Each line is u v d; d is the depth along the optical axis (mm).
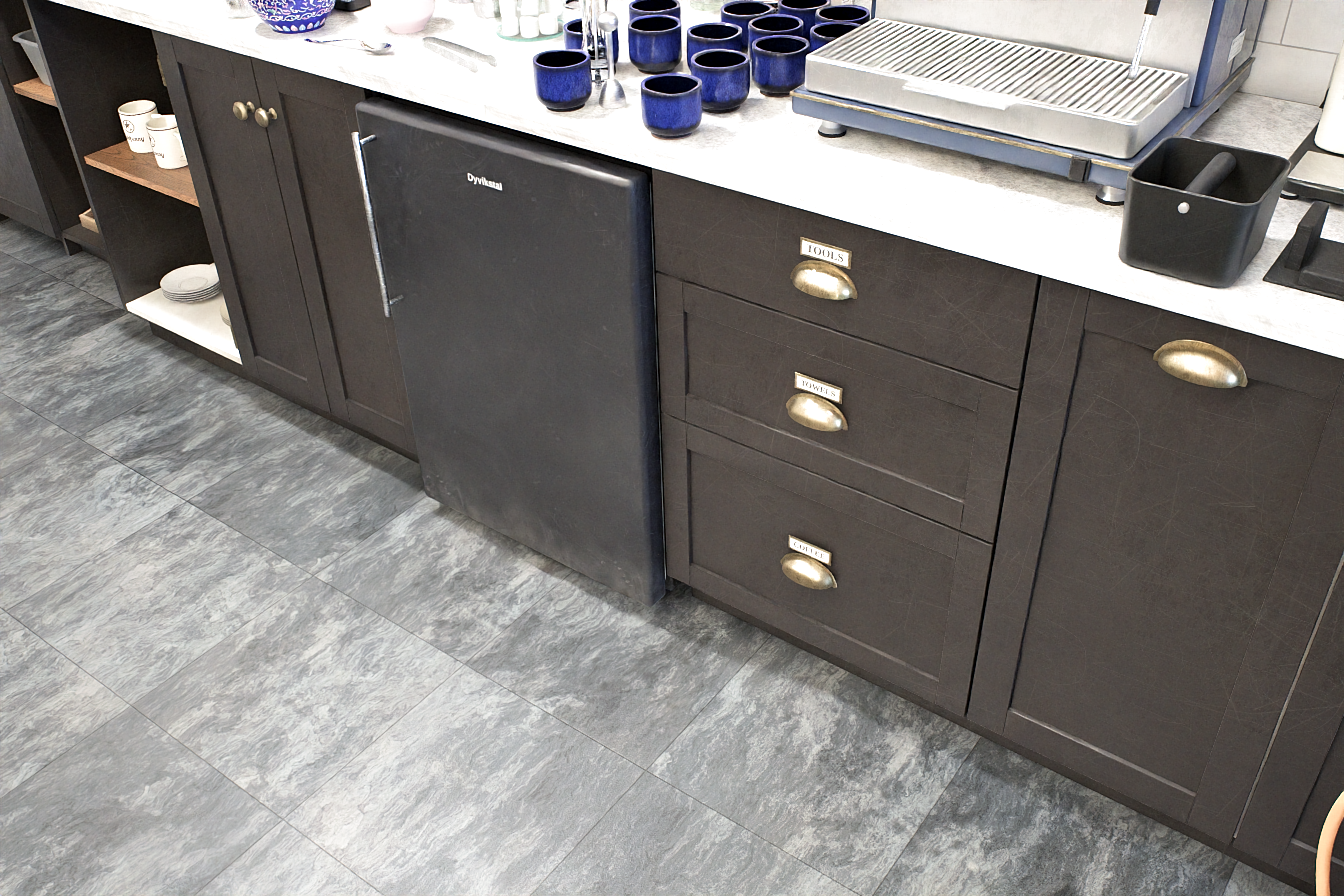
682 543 2136
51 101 3162
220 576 2400
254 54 2159
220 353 2878
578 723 2071
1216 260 1321
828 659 2162
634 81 1924
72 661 2225
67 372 3028
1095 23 1596
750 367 1840
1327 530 1402
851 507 1845
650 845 1872
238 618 2303
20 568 2437
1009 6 1653
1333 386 1318
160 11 2305
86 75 2781
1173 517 1526
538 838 1888
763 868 1833
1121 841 1852
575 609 2294
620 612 2284
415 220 2083
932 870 1822
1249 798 1684
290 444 2751
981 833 1871
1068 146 1486
